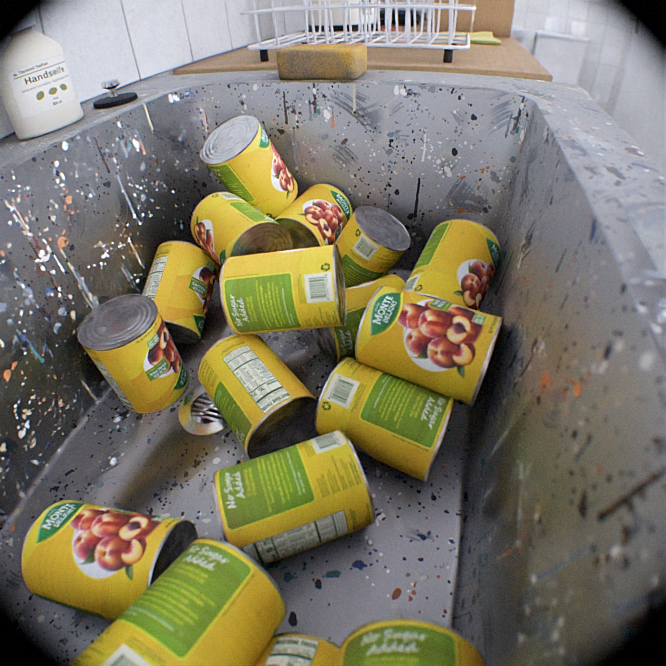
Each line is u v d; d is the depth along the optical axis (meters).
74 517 0.243
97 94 0.474
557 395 0.179
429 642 0.152
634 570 0.091
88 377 0.385
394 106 0.410
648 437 0.103
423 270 0.354
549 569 0.141
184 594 0.182
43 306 0.325
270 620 0.197
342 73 0.416
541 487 0.171
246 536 0.239
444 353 0.282
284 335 0.463
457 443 0.350
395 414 0.294
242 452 0.353
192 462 0.347
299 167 0.489
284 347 0.448
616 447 0.119
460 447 0.347
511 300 0.307
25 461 0.320
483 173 0.426
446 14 0.828
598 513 0.119
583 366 0.157
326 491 0.253
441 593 0.261
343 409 0.307
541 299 0.232
